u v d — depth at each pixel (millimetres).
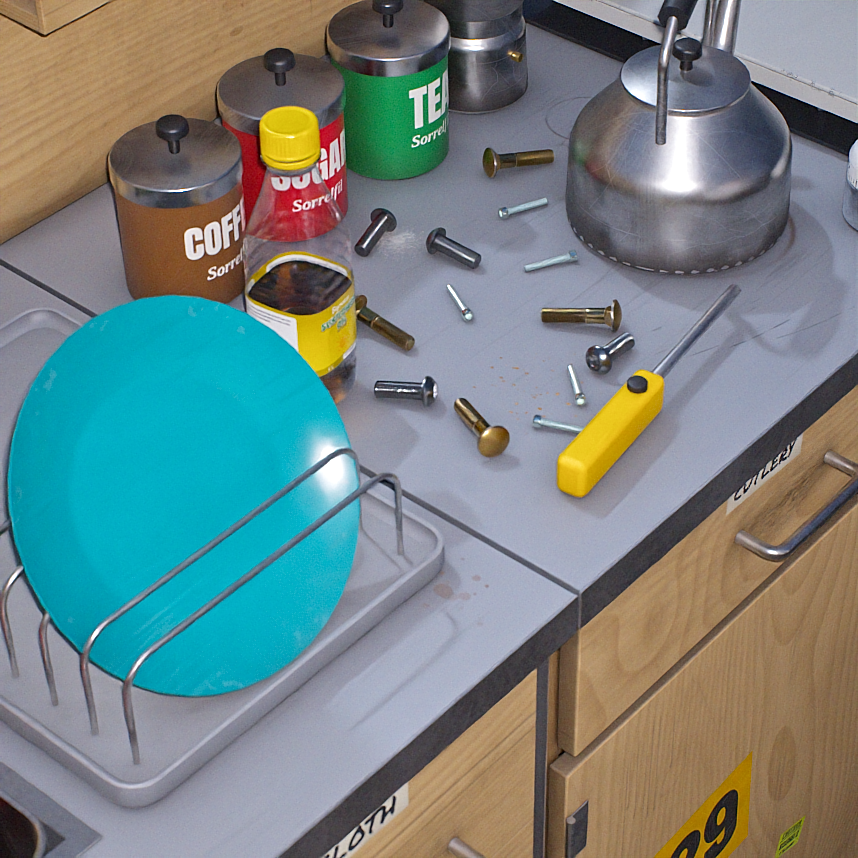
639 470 1435
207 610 1224
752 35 1752
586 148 1587
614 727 1523
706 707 1629
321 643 1291
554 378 1509
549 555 1376
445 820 1375
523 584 1357
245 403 1315
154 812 1225
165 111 1714
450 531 1394
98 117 1659
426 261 1614
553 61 1823
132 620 1248
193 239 1528
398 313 1567
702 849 1748
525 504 1412
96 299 1585
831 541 1682
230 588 1235
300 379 1328
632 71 1580
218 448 1301
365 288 1590
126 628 1243
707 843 1751
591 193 1589
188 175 1510
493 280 1595
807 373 1508
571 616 1354
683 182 1549
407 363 1524
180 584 1273
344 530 1331
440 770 1341
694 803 1694
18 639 1312
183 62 1706
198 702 1271
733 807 1762
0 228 1629
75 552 1234
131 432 1268
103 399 1259
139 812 1225
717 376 1507
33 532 1212
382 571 1350
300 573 1316
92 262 1620
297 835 1211
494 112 1765
